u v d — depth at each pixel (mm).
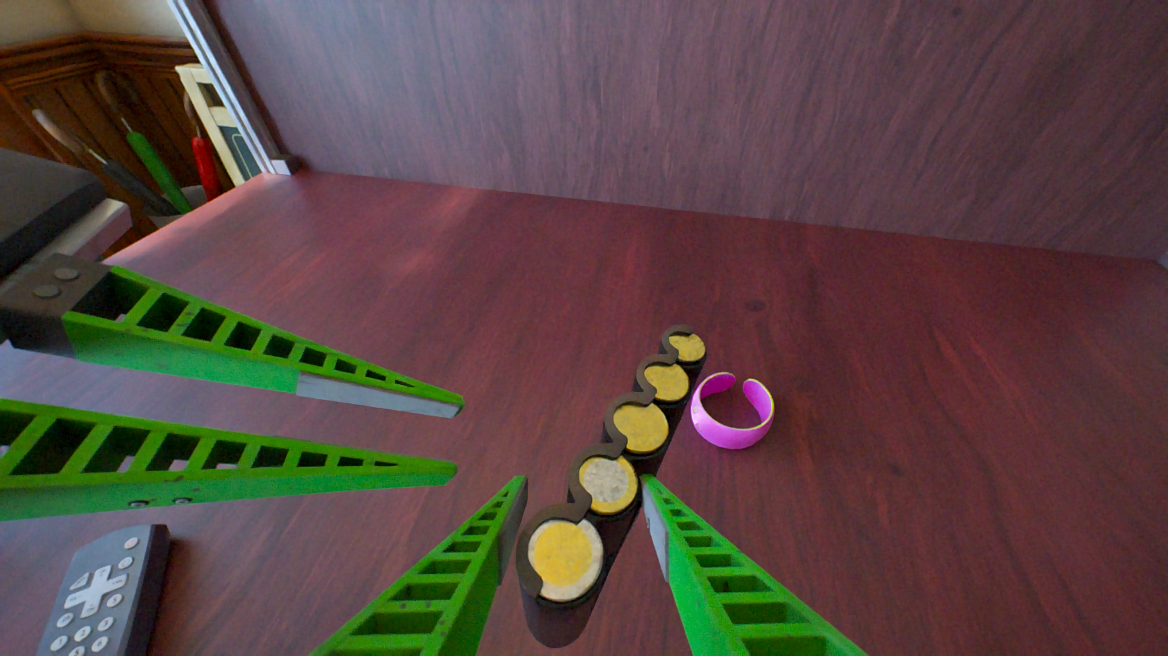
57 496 91
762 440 385
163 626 277
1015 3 456
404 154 721
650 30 534
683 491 349
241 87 683
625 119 614
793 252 609
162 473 98
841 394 424
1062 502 347
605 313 507
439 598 85
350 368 143
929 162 578
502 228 643
